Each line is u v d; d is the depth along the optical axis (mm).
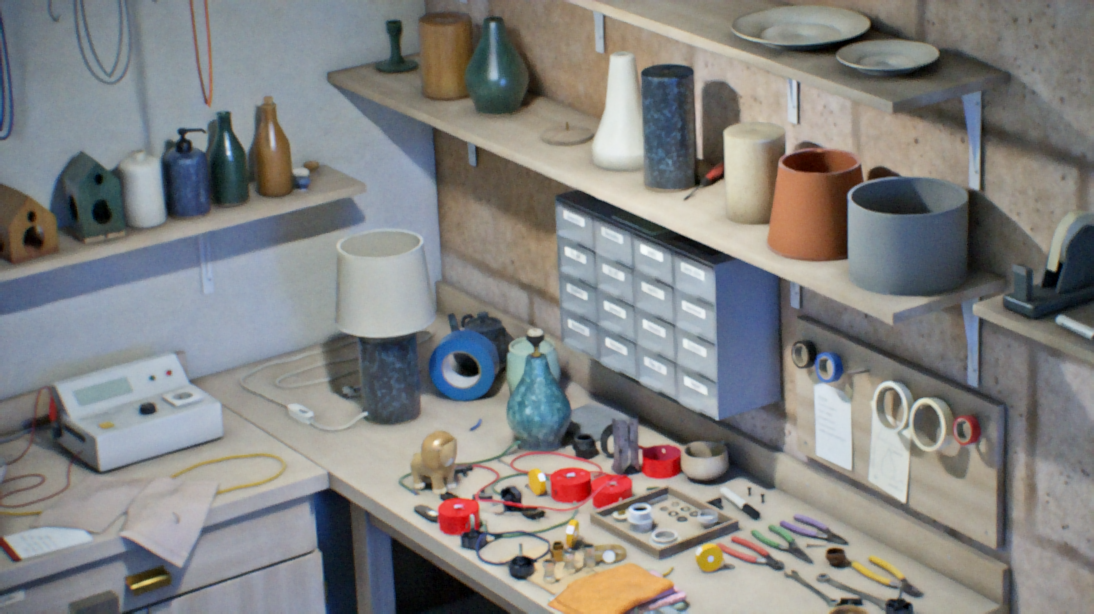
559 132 5642
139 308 6017
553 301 6098
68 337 5937
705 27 5050
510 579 5206
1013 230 4835
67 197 5792
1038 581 4996
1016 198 4811
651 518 5365
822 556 5257
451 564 5350
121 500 5546
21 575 5327
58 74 5766
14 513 5515
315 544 5738
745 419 5611
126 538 5439
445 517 5375
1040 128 4722
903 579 5141
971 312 4955
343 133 6199
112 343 6002
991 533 5035
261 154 5965
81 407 5770
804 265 4956
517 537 5368
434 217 6399
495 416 5901
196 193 5863
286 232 6180
